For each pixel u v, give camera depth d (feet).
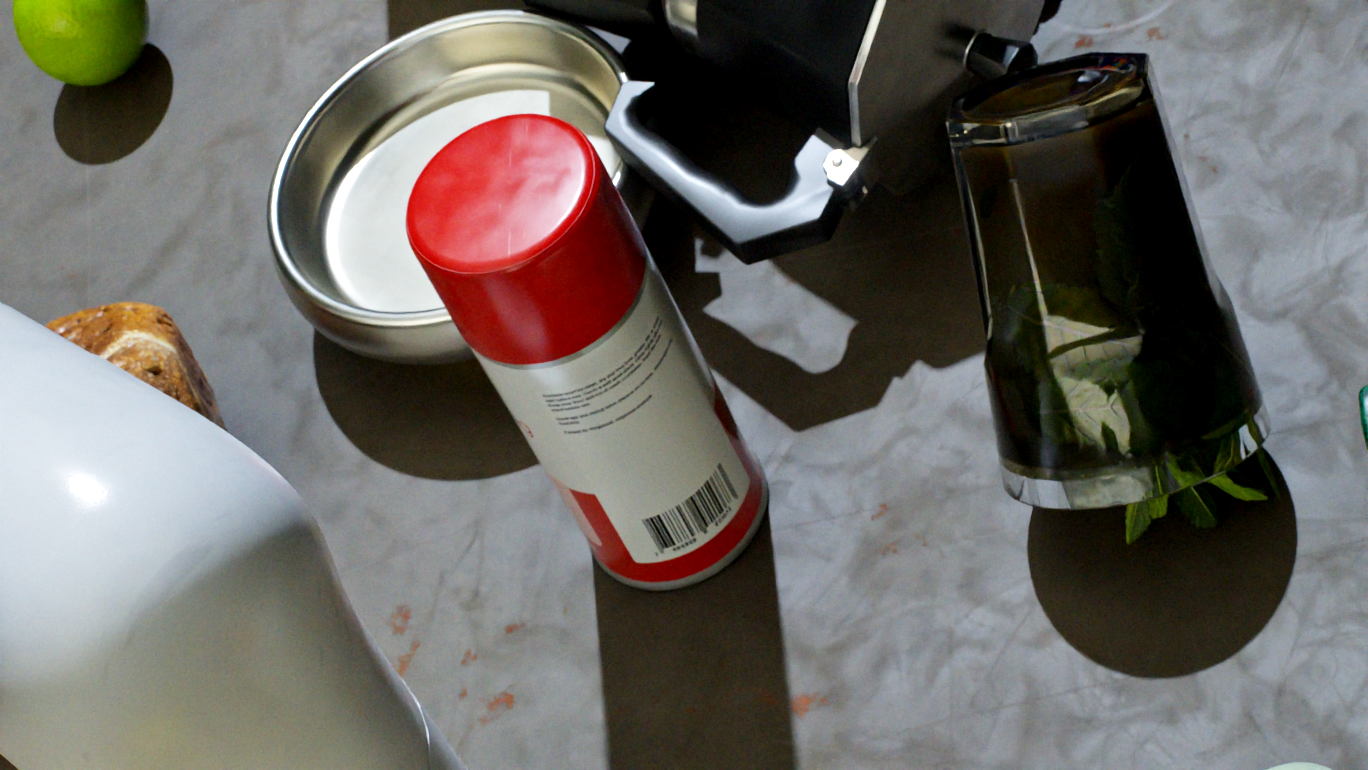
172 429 2.640
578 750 3.549
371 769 2.850
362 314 3.796
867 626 3.523
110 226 4.270
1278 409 3.517
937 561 3.543
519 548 3.739
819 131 3.691
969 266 3.769
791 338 3.792
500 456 3.828
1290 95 3.765
